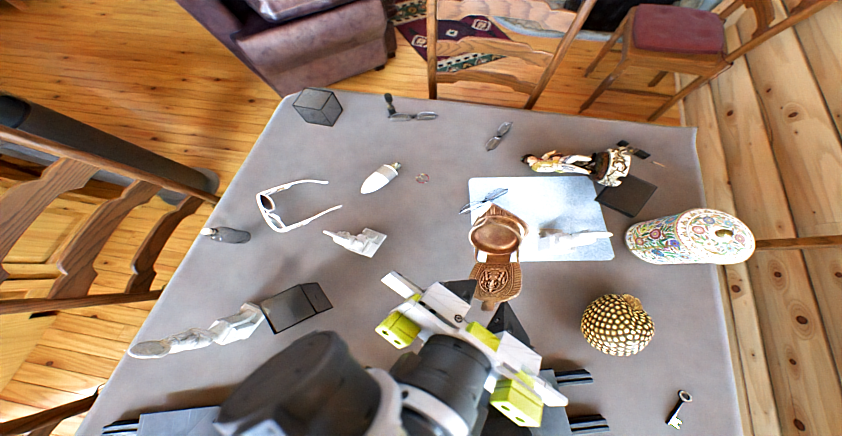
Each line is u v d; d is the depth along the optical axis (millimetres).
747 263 1085
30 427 548
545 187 614
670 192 606
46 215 1094
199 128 1632
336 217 595
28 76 1834
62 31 2019
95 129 984
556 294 524
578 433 421
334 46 1398
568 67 1786
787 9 1172
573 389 462
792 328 894
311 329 506
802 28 1088
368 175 637
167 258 1316
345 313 516
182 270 546
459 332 202
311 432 111
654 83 1669
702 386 459
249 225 591
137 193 665
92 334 1185
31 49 1944
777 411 899
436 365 183
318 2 1160
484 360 197
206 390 470
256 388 125
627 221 581
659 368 472
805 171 959
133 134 1622
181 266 549
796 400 843
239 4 1250
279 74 1449
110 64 1867
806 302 885
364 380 138
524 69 1785
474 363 190
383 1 1447
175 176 1259
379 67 1774
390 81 1762
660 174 625
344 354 135
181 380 477
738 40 1368
